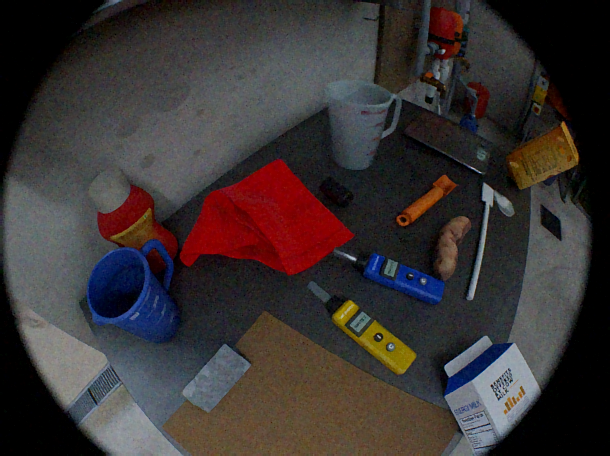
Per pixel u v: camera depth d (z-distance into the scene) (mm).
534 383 164
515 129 2206
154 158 376
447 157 544
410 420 242
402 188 482
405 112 670
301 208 448
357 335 299
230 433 244
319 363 302
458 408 222
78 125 239
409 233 419
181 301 360
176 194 452
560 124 302
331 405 267
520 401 157
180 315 346
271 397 276
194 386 267
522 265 361
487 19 1528
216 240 401
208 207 428
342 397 273
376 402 264
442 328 317
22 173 188
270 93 501
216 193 436
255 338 325
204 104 397
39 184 220
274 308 353
